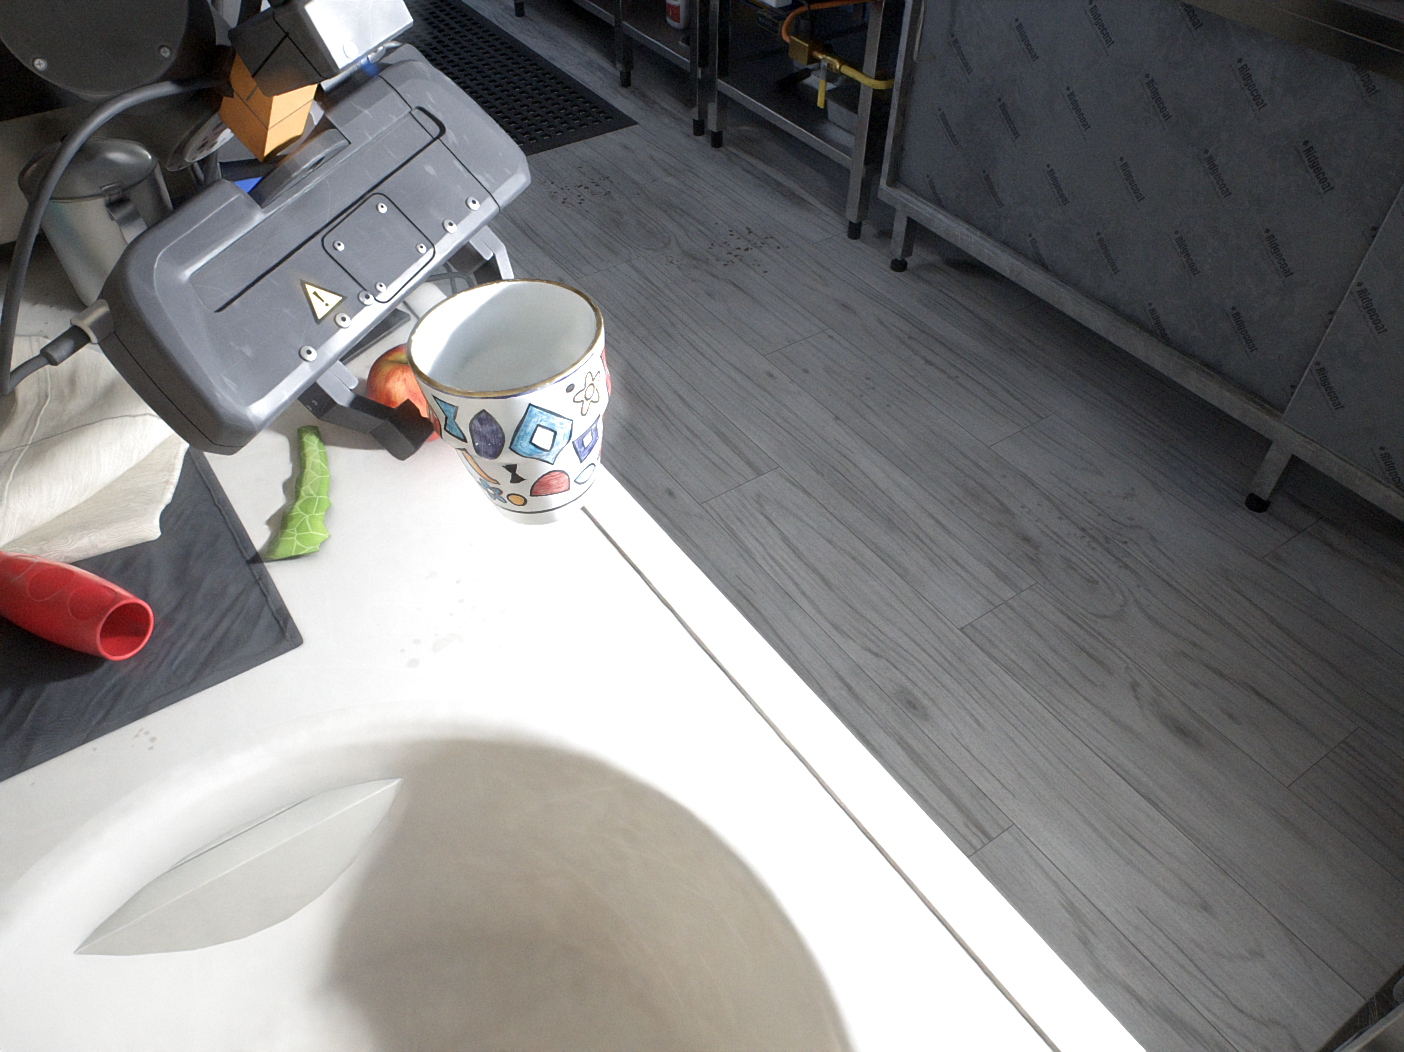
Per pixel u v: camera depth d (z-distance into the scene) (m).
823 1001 0.477
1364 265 1.603
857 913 0.499
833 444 2.106
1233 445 2.116
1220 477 2.049
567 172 2.892
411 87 0.453
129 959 0.549
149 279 0.359
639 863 0.580
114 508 0.668
